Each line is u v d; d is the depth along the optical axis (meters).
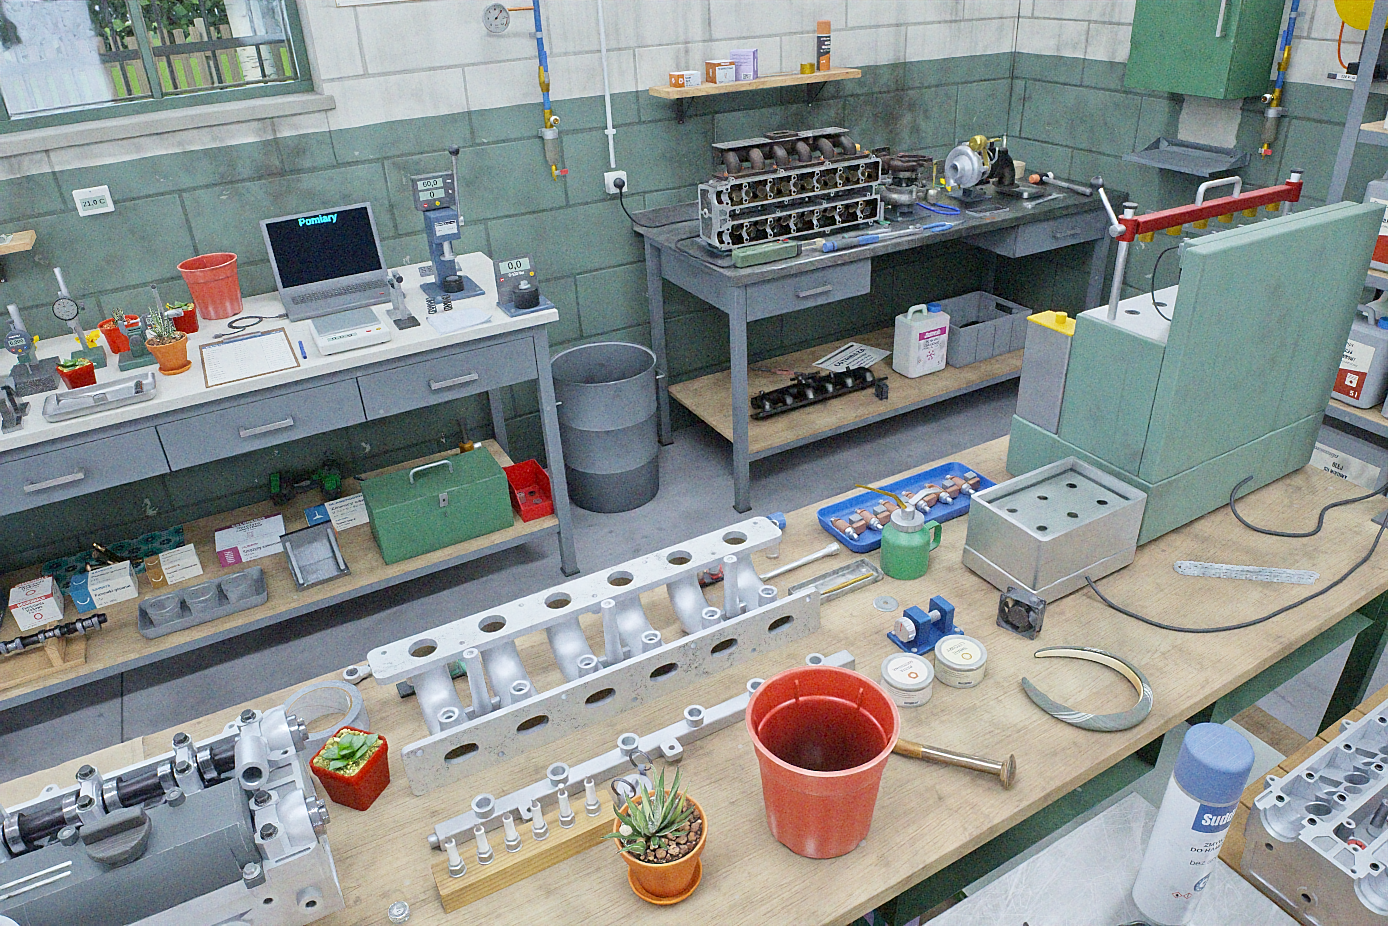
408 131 2.836
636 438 3.178
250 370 2.250
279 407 2.299
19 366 2.264
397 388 2.433
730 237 2.979
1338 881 1.063
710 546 1.336
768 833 1.036
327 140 2.732
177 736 0.932
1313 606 1.331
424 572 2.712
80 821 0.873
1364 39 2.683
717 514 3.260
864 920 1.438
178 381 2.223
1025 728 1.156
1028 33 3.792
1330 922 1.089
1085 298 3.929
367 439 3.190
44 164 2.397
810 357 3.843
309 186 2.761
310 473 3.140
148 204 2.564
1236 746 0.842
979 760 1.081
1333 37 2.764
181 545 2.818
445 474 2.757
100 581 2.534
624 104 3.143
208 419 2.224
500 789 1.108
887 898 0.979
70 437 2.081
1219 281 1.270
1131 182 3.569
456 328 2.435
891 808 1.059
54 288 2.530
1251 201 1.464
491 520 2.792
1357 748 1.262
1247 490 1.578
